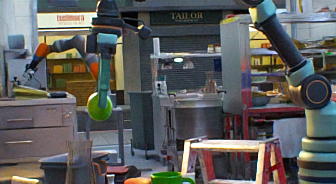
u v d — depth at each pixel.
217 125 4.841
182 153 4.714
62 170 1.566
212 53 7.656
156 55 7.377
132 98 8.075
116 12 1.229
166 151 5.357
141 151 8.675
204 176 3.154
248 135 4.677
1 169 2.819
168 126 5.546
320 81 1.299
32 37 9.220
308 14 4.753
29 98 3.313
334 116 1.299
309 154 1.314
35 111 3.170
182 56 7.439
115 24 1.218
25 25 9.196
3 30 6.639
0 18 6.303
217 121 4.842
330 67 4.996
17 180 1.784
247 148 2.833
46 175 1.588
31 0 9.205
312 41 9.928
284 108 4.730
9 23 7.709
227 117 5.146
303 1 5.091
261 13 1.281
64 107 3.201
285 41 1.300
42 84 6.614
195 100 4.766
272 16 1.290
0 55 6.089
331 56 9.282
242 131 4.702
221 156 5.009
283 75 4.957
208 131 4.790
